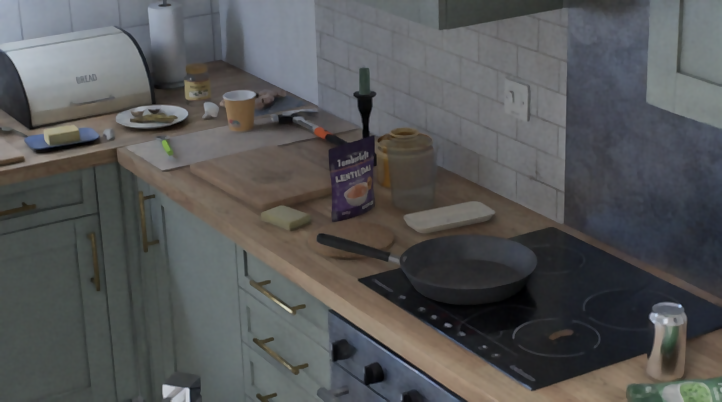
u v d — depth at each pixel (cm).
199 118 419.7
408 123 386.0
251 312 355.8
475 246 318.0
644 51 302.0
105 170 402.8
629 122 310.6
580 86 322.1
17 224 394.1
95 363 418.6
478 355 276.9
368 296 304.0
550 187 339.0
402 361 287.3
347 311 302.7
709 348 277.8
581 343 280.2
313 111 412.7
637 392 254.1
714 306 293.6
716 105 241.0
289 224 337.8
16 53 421.8
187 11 465.2
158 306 406.5
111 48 430.6
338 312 306.3
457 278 308.7
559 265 314.6
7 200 391.5
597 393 262.9
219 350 377.8
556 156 334.6
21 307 402.6
